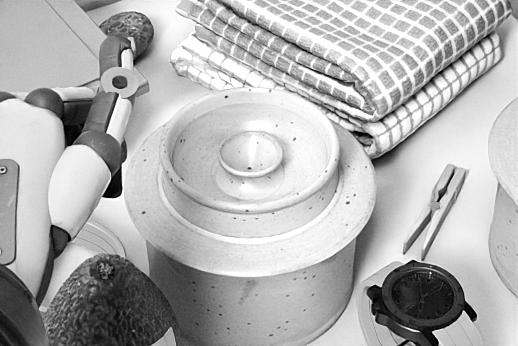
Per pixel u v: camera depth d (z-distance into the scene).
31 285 0.413
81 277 0.586
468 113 0.810
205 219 0.621
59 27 0.759
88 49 0.743
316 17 0.771
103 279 0.584
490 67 0.844
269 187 0.646
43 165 0.431
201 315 0.653
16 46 0.746
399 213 0.745
